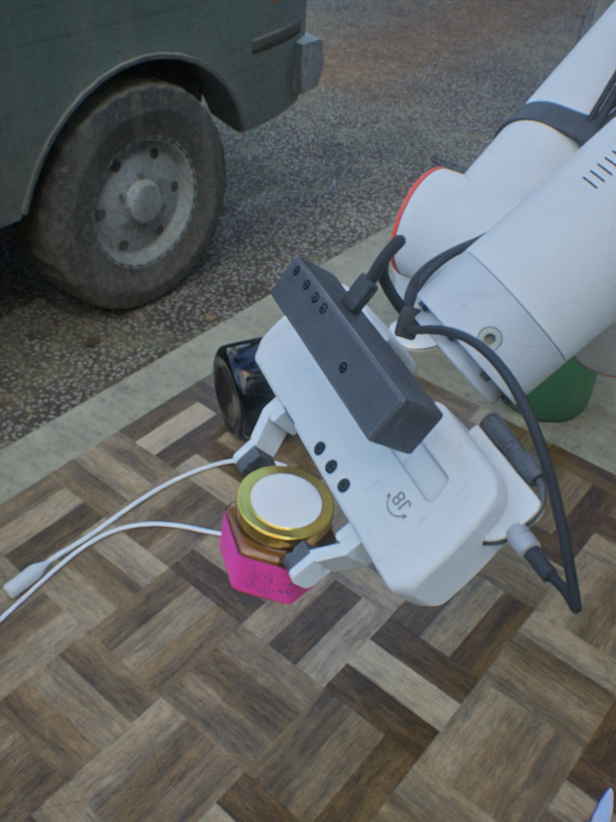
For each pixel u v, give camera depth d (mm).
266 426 491
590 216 389
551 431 936
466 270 414
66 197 2478
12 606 721
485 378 409
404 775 621
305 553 433
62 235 2532
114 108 2474
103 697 662
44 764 618
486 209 525
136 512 816
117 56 2373
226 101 2854
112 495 833
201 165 2865
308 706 662
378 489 413
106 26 2306
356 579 762
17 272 3132
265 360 502
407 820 596
